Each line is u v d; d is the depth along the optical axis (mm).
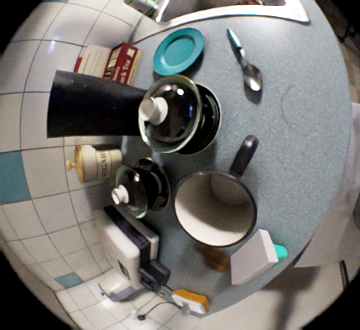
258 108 157
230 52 164
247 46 148
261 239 139
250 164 170
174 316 267
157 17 238
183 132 141
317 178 116
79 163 236
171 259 279
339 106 84
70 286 197
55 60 154
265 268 103
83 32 176
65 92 95
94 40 222
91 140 343
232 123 180
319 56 83
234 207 173
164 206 234
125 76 269
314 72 98
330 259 103
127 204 198
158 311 285
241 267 137
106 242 251
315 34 69
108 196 430
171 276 295
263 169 161
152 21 249
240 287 176
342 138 87
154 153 266
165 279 232
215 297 213
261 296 354
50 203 230
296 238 127
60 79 86
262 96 152
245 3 176
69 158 287
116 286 274
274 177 153
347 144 82
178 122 135
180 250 257
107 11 185
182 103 131
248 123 167
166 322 219
